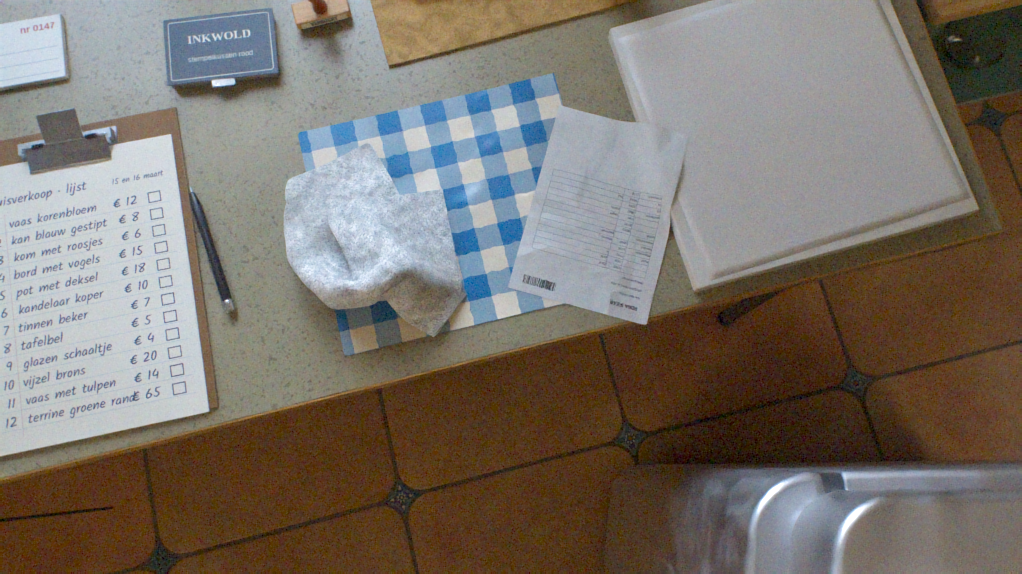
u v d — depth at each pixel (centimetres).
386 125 85.3
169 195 83.2
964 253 160.3
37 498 149.9
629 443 152.2
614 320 81.1
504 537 148.6
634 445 152.2
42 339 80.1
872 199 81.9
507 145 84.9
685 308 81.4
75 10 88.0
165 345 80.0
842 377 155.1
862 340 156.6
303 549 148.1
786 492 65.0
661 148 82.8
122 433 78.6
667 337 156.5
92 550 148.0
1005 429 153.1
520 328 80.9
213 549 148.2
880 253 82.6
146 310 80.7
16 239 82.2
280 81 86.4
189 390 79.0
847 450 152.2
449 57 87.1
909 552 55.2
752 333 156.8
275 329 80.8
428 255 81.4
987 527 55.6
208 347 80.1
